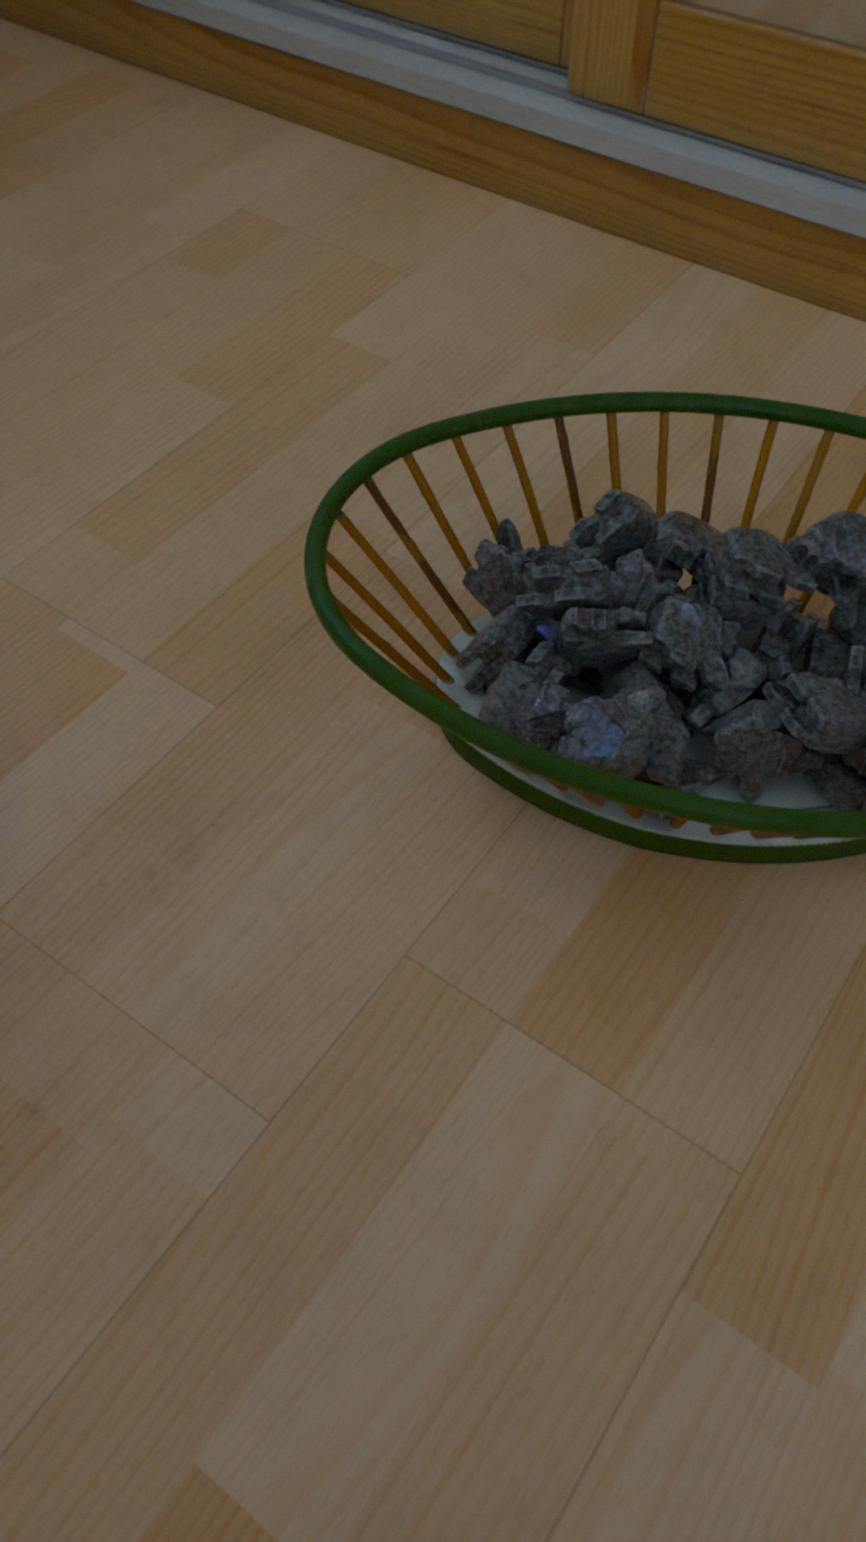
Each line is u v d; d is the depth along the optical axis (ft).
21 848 2.074
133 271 3.247
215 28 3.691
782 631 2.149
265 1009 1.883
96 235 3.365
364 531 2.589
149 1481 1.487
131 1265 1.645
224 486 2.684
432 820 2.111
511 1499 1.475
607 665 2.076
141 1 3.798
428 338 3.050
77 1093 1.798
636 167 3.185
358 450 2.765
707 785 2.012
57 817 2.115
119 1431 1.521
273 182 3.557
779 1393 1.548
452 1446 1.510
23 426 2.819
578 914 1.991
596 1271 1.640
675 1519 1.462
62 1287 1.627
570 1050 1.840
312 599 1.896
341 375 2.949
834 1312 1.608
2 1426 1.525
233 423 2.828
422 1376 1.559
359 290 3.190
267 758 2.198
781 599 2.041
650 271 3.249
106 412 2.854
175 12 3.743
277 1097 1.793
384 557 2.538
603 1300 1.616
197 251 3.313
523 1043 1.847
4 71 4.025
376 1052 1.838
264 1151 1.743
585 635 1.979
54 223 3.405
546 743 1.898
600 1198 1.701
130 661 2.350
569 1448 1.509
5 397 2.890
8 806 2.130
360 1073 1.817
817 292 3.114
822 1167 1.729
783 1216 1.686
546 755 1.685
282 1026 1.865
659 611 2.002
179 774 2.175
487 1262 1.647
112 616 2.427
